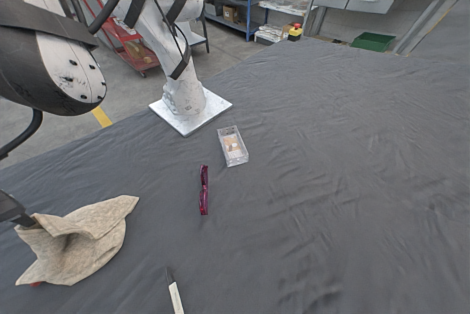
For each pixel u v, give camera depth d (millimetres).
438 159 534
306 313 325
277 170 516
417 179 493
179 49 478
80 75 200
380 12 1927
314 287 346
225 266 367
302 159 541
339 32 2703
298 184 485
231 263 370
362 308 331
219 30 3807
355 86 793
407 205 448
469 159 533
